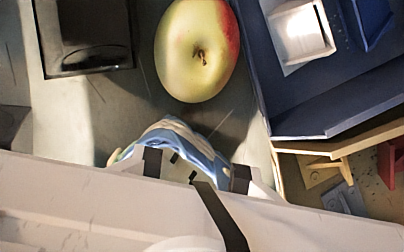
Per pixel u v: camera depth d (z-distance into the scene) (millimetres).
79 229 179
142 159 246
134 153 249
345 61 516
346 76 521
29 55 487
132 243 179
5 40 481
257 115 527
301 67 513
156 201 199
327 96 512
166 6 487
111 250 173
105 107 508
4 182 188
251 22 495
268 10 491
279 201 236
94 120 511
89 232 179
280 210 212
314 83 519
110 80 501
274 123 512
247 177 253
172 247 155
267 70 510
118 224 182
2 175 192
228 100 519
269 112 523
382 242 208
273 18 478
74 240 174
